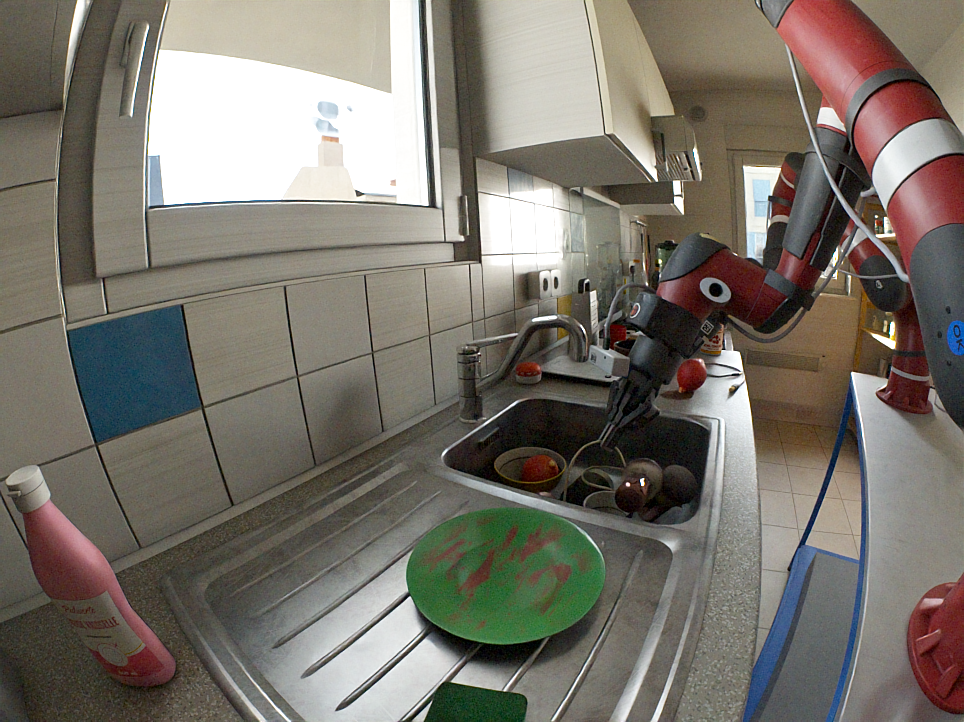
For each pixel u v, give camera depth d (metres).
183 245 0.388
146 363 0.357
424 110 0.733
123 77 0.262
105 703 0.137
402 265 0.738
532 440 0.872
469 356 0.706
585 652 0.260
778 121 1.839
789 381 2.202
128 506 0.334
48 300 0.249
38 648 0.146
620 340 1.121
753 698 0.554
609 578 0.344
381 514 0.483
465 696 0.204
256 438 0.488
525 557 0.380
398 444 0.672
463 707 0.195
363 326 0.633
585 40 0.609
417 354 0.749
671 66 1.847
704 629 0.248
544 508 0.475
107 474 0.316
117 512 0.320
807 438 2.020
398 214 0.683
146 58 0.276
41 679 0.114
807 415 2.195
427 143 0.753
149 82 0.293
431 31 0.676
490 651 0.274
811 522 1.008
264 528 0.432
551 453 0.782
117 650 0.164
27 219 0.210
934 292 0.116
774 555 1.188
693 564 0.329
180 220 0.379
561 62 0.654
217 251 0.428
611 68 0.649
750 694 0.570
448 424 0.738
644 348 0.511
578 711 0.204
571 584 0.329
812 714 0.367
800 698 0.431
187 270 0.415
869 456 0.459
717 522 0.381
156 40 0.276
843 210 0.310
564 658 0.258
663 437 0.705
